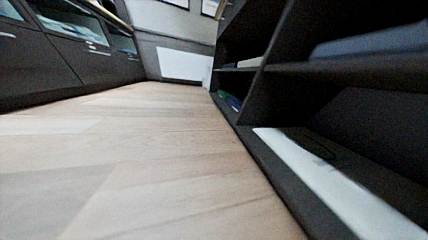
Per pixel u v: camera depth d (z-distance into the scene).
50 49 0.564
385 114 0.323
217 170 0.326
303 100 0.414
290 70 0.205
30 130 0.375
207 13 1.404
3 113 0.445
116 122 0.499
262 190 0.286
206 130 0.544
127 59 1.223
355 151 0.377
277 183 0.220
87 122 0.467
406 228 0.157
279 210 0.247
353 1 0.214
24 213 0.187
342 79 0.218
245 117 0.418
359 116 0.373
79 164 0.284
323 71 0.157
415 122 0.279
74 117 0.490
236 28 0.570
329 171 0.246
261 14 0.419
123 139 0.398
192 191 0.259
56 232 0.172
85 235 0.173
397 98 0.304
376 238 0.141
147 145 0.386
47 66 0.553
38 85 0.522
